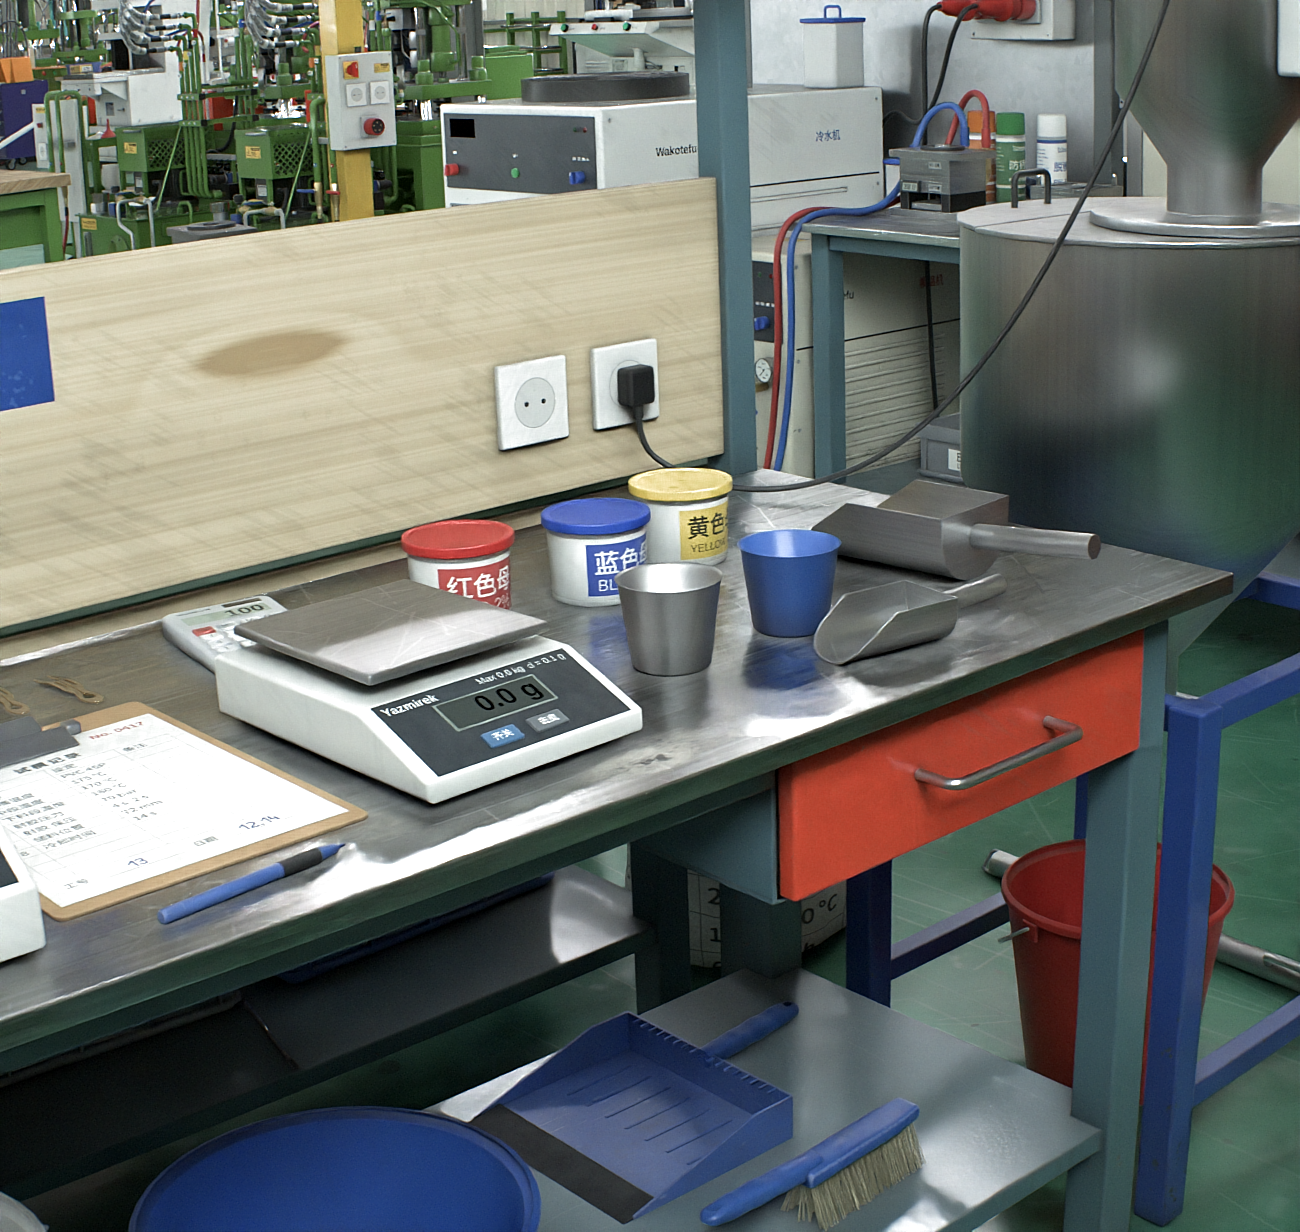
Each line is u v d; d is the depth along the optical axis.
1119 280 1.951
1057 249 1.963
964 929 2.504
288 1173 1.762
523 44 27.416
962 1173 1.864
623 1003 2.672
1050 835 3.135
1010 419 2.077
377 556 1.970
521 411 1.986
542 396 1.999
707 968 2.759
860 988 2.405
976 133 4.459
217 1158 1.721
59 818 1.320
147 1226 1.612
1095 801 1.839
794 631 1.637
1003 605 1.704
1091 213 2.084
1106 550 1.853
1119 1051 1.892
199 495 1.780
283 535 1.847
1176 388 1.969
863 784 1.538
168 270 1.712
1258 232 1.942
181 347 1.736
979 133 4.456
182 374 1.743
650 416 2.098
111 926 1.169
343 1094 2.465
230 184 9.031
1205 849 1.993
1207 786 1.969
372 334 1.864
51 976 1.108
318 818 1.308
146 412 1.727
